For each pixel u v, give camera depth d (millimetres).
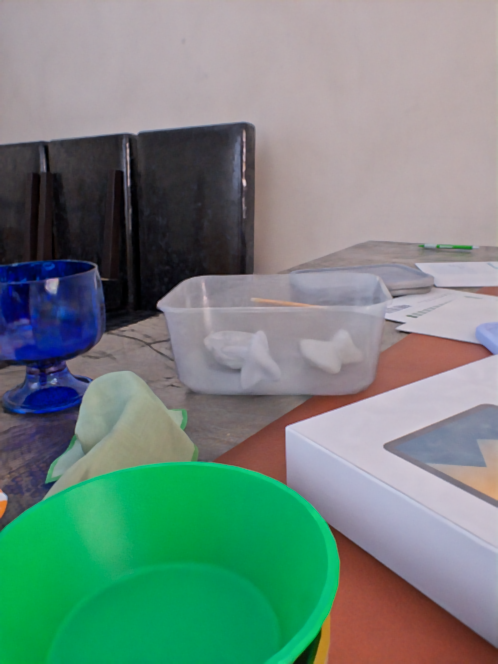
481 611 247
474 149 1383
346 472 308
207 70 1783
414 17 1388
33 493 388
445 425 345
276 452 428
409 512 273
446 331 699
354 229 1624
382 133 1507
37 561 155
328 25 1519
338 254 1299
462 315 766
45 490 391
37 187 2189
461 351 632
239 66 1712
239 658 143
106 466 376
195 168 1721
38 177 2198
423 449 318
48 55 2199
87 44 2061
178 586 169
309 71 1584
